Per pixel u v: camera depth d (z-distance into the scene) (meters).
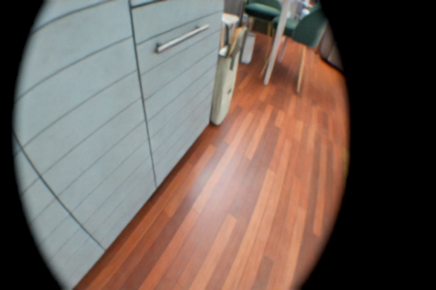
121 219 0.582
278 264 0.613
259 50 2.125
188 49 0.551
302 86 1.559
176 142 0.733
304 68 1.854
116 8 0.298
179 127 0.704
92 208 0.437
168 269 0.618
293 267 0.596
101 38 0.297
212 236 0.701
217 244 0.679
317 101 1.396
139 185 0.604
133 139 0.484
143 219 0.745
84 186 0.388
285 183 0.862
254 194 0.826
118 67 0.354
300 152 1.003
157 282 0.588
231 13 1.993
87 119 0.335
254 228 0.718
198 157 0.977
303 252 0.629
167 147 0.679
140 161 0.554
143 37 0.380
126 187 0.540
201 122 0.905
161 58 0.458
